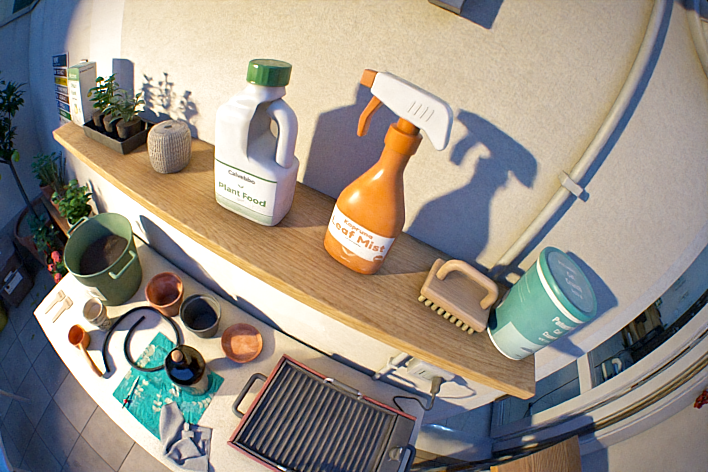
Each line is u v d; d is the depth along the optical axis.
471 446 1.422
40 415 0.607
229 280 0.755
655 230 0.235
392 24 0.245
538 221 0.313
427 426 1.483
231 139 0.271
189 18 0.290
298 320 0.745
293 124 0.269
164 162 0.341
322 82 0.323
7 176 0.741
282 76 0.232
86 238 0.609
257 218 0.340
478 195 0.348
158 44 0.334
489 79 0.248
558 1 0.143
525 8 0.171
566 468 0.531
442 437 1.444
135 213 0.764
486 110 0.274
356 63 0.292
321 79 0.320
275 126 0.316
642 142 0.188
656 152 0.180
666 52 0.085
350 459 0.535
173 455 0.448
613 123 0.188
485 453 1.393
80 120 0.372
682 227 0.198
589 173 0.256
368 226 0.290
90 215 0.832
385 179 0.260
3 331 0.697
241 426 0.515
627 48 0.128
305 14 0.262
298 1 0.250
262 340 0.754
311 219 0.387
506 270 0.404
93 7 0.262
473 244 0.399
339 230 0.315
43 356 0.861
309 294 0.303
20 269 0.904
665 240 0.230
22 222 0.967
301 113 0.363
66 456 0.565
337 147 0.381
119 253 0.659
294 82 0.334
